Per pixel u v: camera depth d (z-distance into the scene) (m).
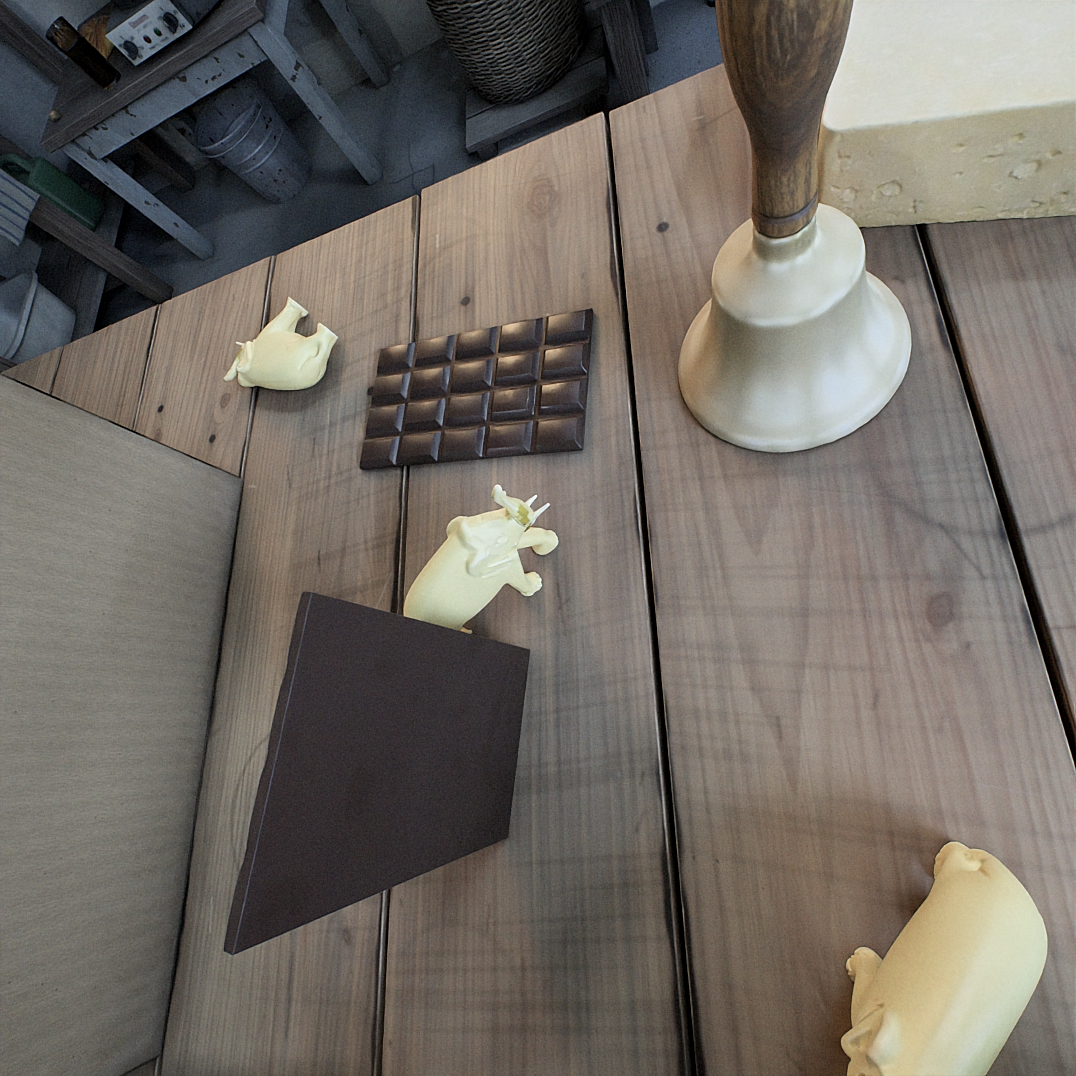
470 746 0.188
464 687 0.184
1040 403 0.184
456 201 0.322
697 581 0.212
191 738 0.278
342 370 0.321
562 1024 0.191
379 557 0.275
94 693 0.242
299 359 0.305
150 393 0.392
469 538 0.189
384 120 1.864
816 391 0.195
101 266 1.919
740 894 0.181
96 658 0.244
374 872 0.145
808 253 0.164
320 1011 0.225
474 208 0.315
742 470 0.217
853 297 0.171
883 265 0.217
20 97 2.003
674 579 0.216
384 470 0.288
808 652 0.191
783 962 0.172
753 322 0.176
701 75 0.277
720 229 0.249
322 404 0.320
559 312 0.272
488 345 0.276
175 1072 0.243
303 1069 0.221
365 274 0.336
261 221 1.989
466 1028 0.202
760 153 0.138
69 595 0.238
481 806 0.195
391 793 0.151
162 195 2.334
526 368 0.263
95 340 0.443
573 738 0.215
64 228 1.776
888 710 0.178
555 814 0.210
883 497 0.195
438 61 1.834
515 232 0.297
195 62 1.468
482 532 0.191
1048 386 0.185
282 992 0.233
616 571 0.226
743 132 0.258
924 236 0.217
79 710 0.236
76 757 0.232
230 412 0.351
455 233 0.315
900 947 0.140
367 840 0.143
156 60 1.465
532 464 0.255
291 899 0.121
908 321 0.205
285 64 1.464
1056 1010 0.147
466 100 1.633
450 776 0.177
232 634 0.299
